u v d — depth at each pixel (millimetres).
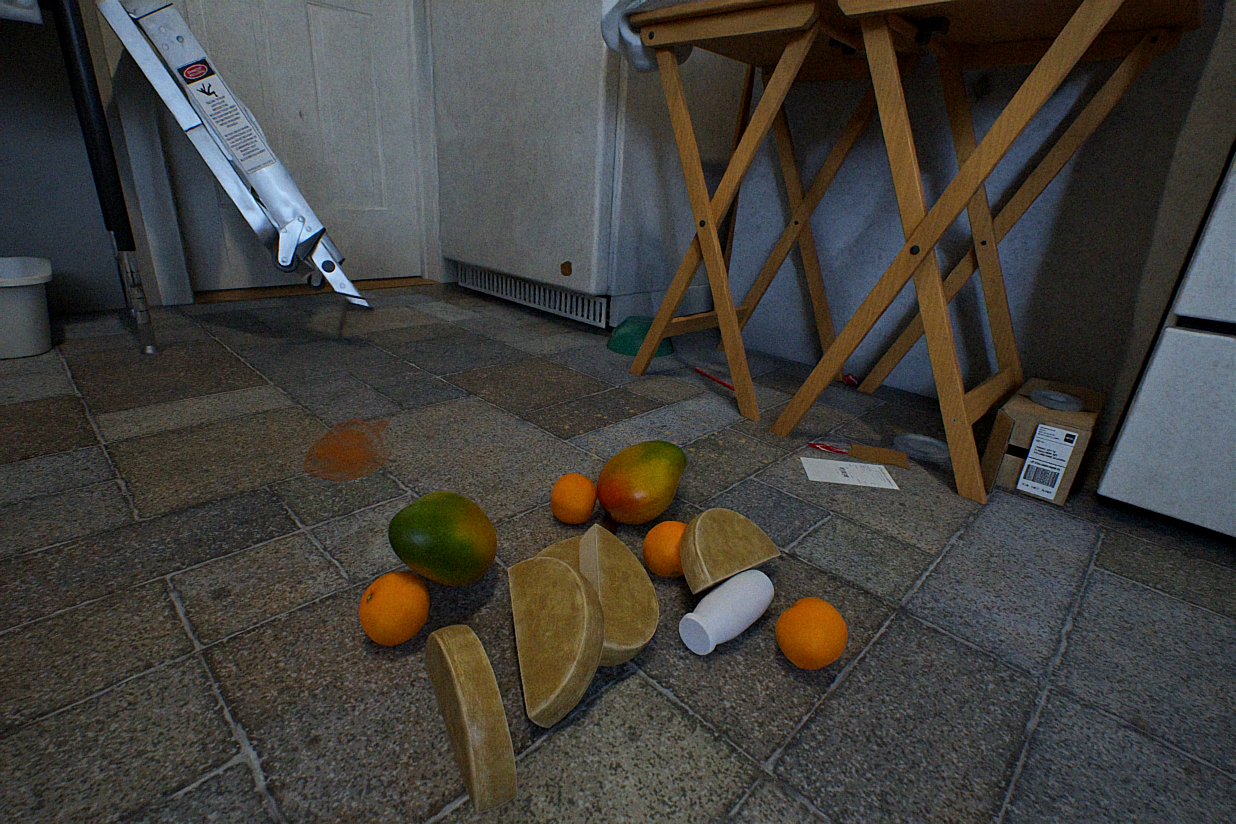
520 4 1380
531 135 1455
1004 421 810
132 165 1412
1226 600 633
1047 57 639
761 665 505
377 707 443
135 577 560
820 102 1239
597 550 539
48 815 357
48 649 474
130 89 1370
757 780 407
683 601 577
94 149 1031
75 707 427
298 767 395
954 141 1001
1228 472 689
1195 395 694
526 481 782
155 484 717
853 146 1213
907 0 701
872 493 811
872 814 390
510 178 1548
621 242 1445
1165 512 737
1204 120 865
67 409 903
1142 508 808
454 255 1820
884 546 689
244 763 395
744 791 399
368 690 456
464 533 508
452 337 1425
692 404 1095
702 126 1530
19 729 408
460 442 881
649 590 542
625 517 668
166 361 1136
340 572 585
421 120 1933
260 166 1117
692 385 1198
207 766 392
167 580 559
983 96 1042
